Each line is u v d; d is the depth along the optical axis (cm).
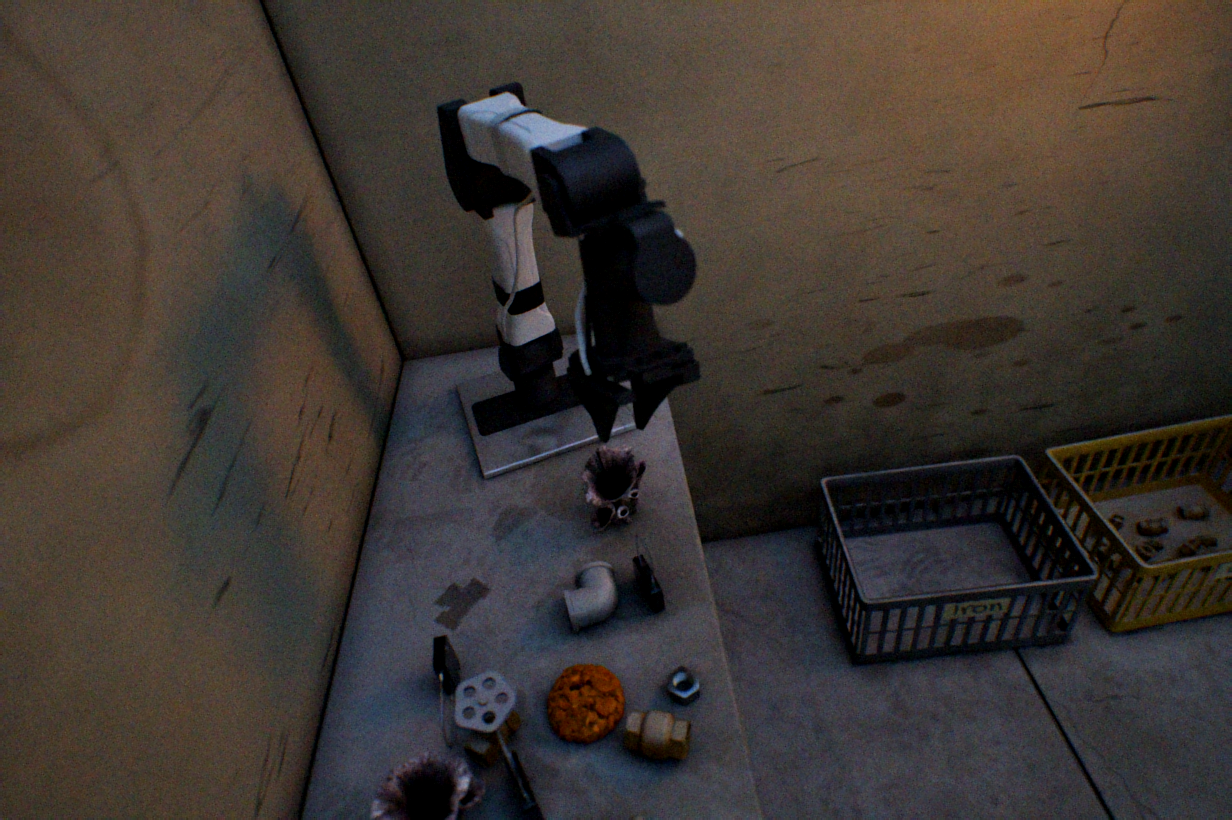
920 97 106.9
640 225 56.5
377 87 99.1
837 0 97.7
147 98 64.6
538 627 82.4
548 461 102.8
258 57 88.7
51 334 49.3
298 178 94.9
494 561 90.4
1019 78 106.5
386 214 110.4
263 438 75.2
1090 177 117.4
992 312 132.4
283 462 78.7
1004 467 148.7
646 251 56.8
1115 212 121.9
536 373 104.9
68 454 49.1
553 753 71.3
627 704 74.2
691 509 92.9
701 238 117.8
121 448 54.2
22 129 49.6
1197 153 116.6
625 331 65.1
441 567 90.7
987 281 128.1
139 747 51.2
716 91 103.6
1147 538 151.6
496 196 83.2
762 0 96.9
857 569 154.8
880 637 133.5
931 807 119.2
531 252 90.3
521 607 84.7
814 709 133.8
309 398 87.6
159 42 67.9
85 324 52.6
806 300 127.1
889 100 106.7
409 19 94.4
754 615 150.1
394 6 93.3
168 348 61.8
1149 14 102.6
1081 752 122.6
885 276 125.5
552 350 100.9
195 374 65.1
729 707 72.6
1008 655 136.9
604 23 96.8
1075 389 146.3
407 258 115.2
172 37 70.2
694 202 113.8
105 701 48.8
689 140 107.7
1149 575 126.0
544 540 91.9
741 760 68.6
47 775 43.5
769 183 113.0
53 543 46.7
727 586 156.2
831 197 115.4
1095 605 140.3
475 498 99.1
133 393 56.5
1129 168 117.1
